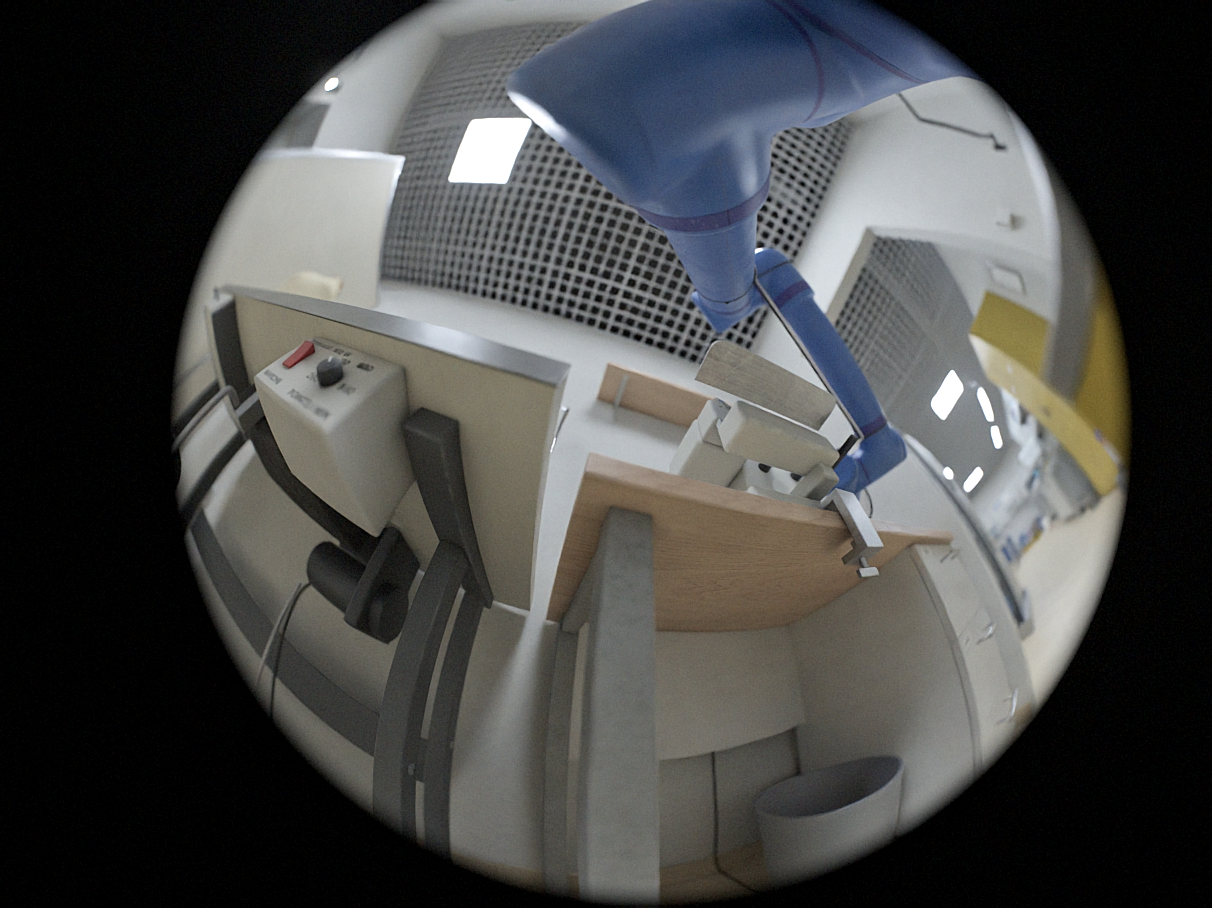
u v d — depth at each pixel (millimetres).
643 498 227
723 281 393
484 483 231
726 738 296
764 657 484
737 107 79
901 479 726
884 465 512
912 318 1899
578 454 957
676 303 2621
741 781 223
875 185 873
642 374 1220
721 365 331
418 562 359
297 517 266
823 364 573
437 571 217
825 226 1411
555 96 60
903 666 226
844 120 899
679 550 278
